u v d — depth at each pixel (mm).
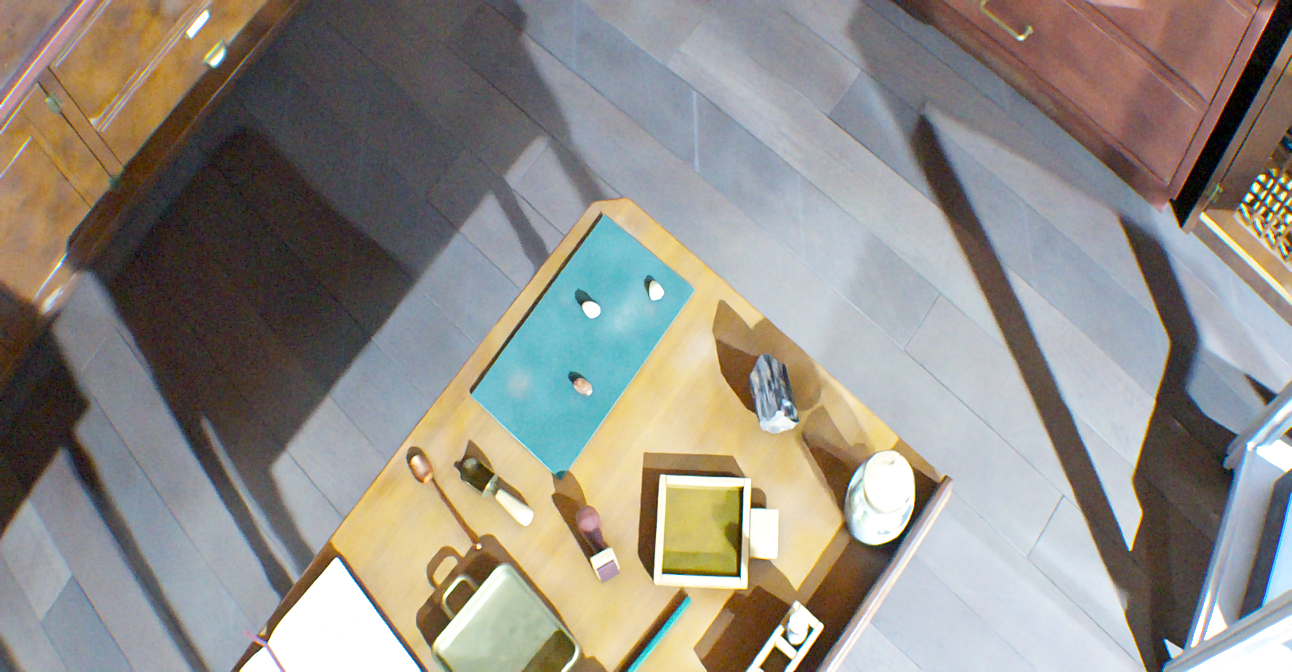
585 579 1130
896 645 1805
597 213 1268
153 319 2178
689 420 1174
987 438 1904
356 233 2184
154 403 2112
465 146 2222
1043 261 2001
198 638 1938
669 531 1123
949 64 2165
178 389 2116
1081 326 1950
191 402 2103
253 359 2118
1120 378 1907
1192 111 1721
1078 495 1847
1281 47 1484
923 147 2108
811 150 2131
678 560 1126
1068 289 1977
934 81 2155
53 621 1977
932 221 2054
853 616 1051
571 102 2227
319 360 2100
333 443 2039
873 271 2033
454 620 1108
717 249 2083
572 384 1198
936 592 1825
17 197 1900
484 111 2244
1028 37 1957
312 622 1130
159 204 2273
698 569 1121
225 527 2006
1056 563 1813
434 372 2064
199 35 2111
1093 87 1901
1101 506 1835
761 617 1097
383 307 2122
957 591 1821
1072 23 1832
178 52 2086
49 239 2032
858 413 1156
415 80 2292
